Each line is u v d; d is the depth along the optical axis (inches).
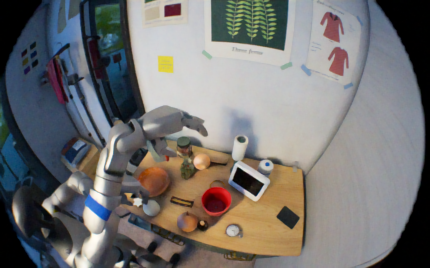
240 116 24.72
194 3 14.00
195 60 20.26
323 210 17.17
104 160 8.77
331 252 10.11
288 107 20.64
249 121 24.81
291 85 18.22
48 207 9.00
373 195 7.48
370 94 10.04
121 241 22.60
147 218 20.44
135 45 20.46
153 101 28.24
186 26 16.76
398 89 4.16
